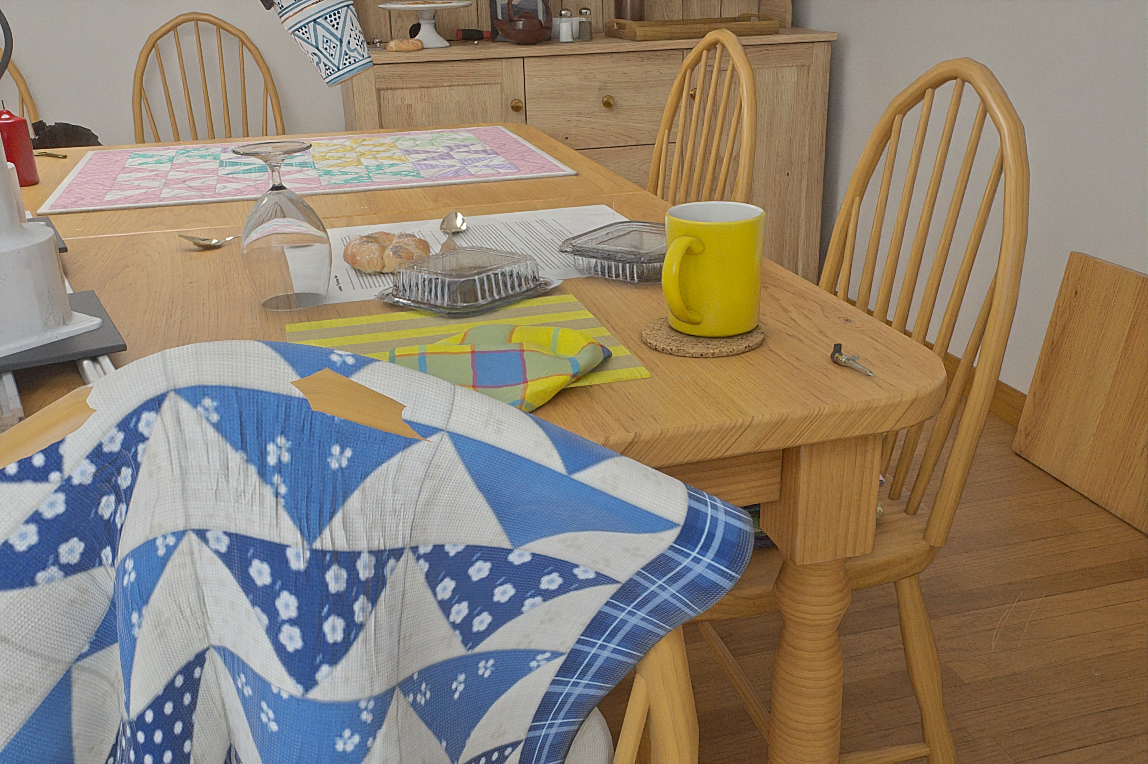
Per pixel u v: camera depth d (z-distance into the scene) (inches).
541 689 18.10
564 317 37.58
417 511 15.06
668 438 28.71
